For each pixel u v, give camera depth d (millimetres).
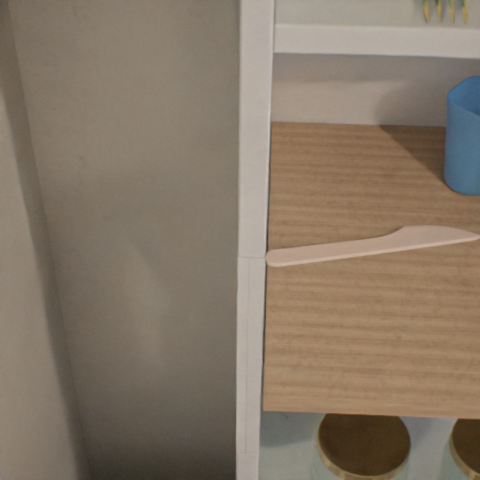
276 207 888
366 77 957
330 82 963
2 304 958
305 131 982
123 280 1198
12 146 976
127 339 1274
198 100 1009
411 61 942
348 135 977
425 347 757
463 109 837
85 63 984
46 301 1153
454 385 727
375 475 873
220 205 1107
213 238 1142
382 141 969
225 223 1125
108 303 1228
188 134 1040
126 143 1052
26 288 1053
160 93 1005
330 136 975
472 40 504
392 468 879
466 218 877
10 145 968
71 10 943
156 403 1365
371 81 960
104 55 977
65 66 988
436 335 767
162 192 1097
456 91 868
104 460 1468
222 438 1415
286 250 837
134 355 1296
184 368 1309
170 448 1439
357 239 855
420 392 722
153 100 1011
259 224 594
